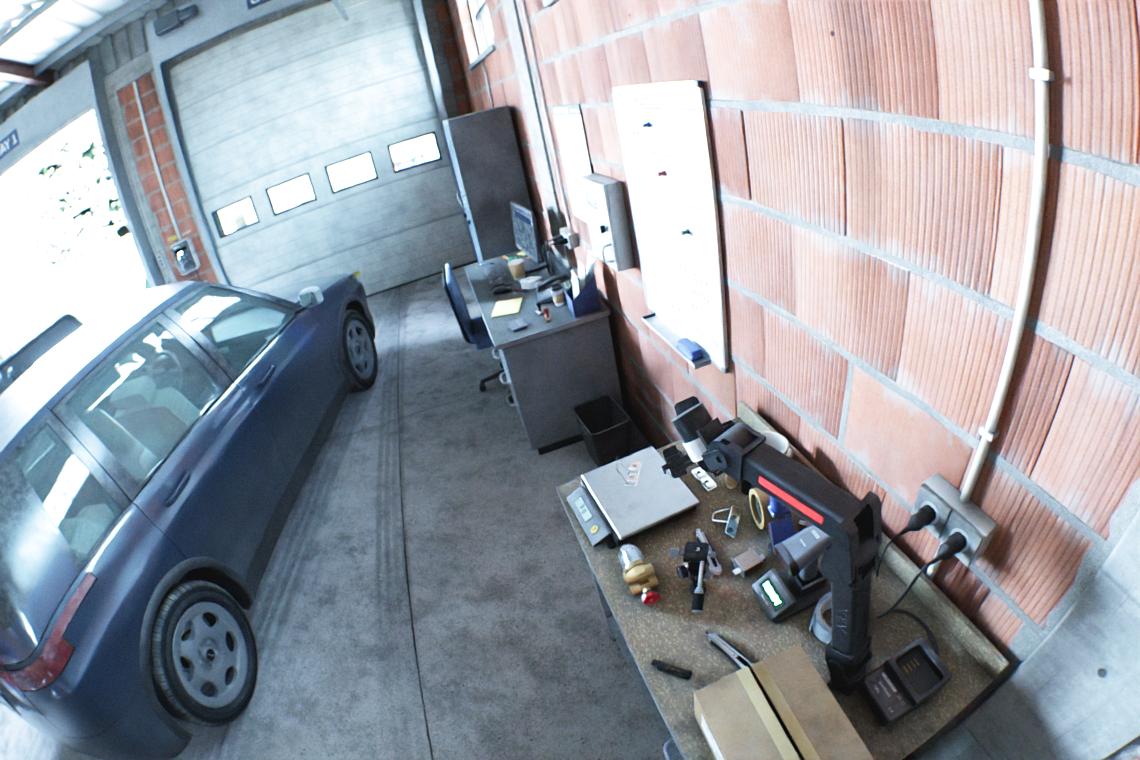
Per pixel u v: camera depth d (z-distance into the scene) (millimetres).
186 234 5059
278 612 2061
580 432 2866
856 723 661
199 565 1574
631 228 2012
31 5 2046
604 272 2574
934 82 558
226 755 1332
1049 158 426
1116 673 349
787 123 931
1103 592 406
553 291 2674
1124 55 257
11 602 719
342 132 5138
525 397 2659
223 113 4553
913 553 902
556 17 1946
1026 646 573
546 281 2873
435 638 1896
